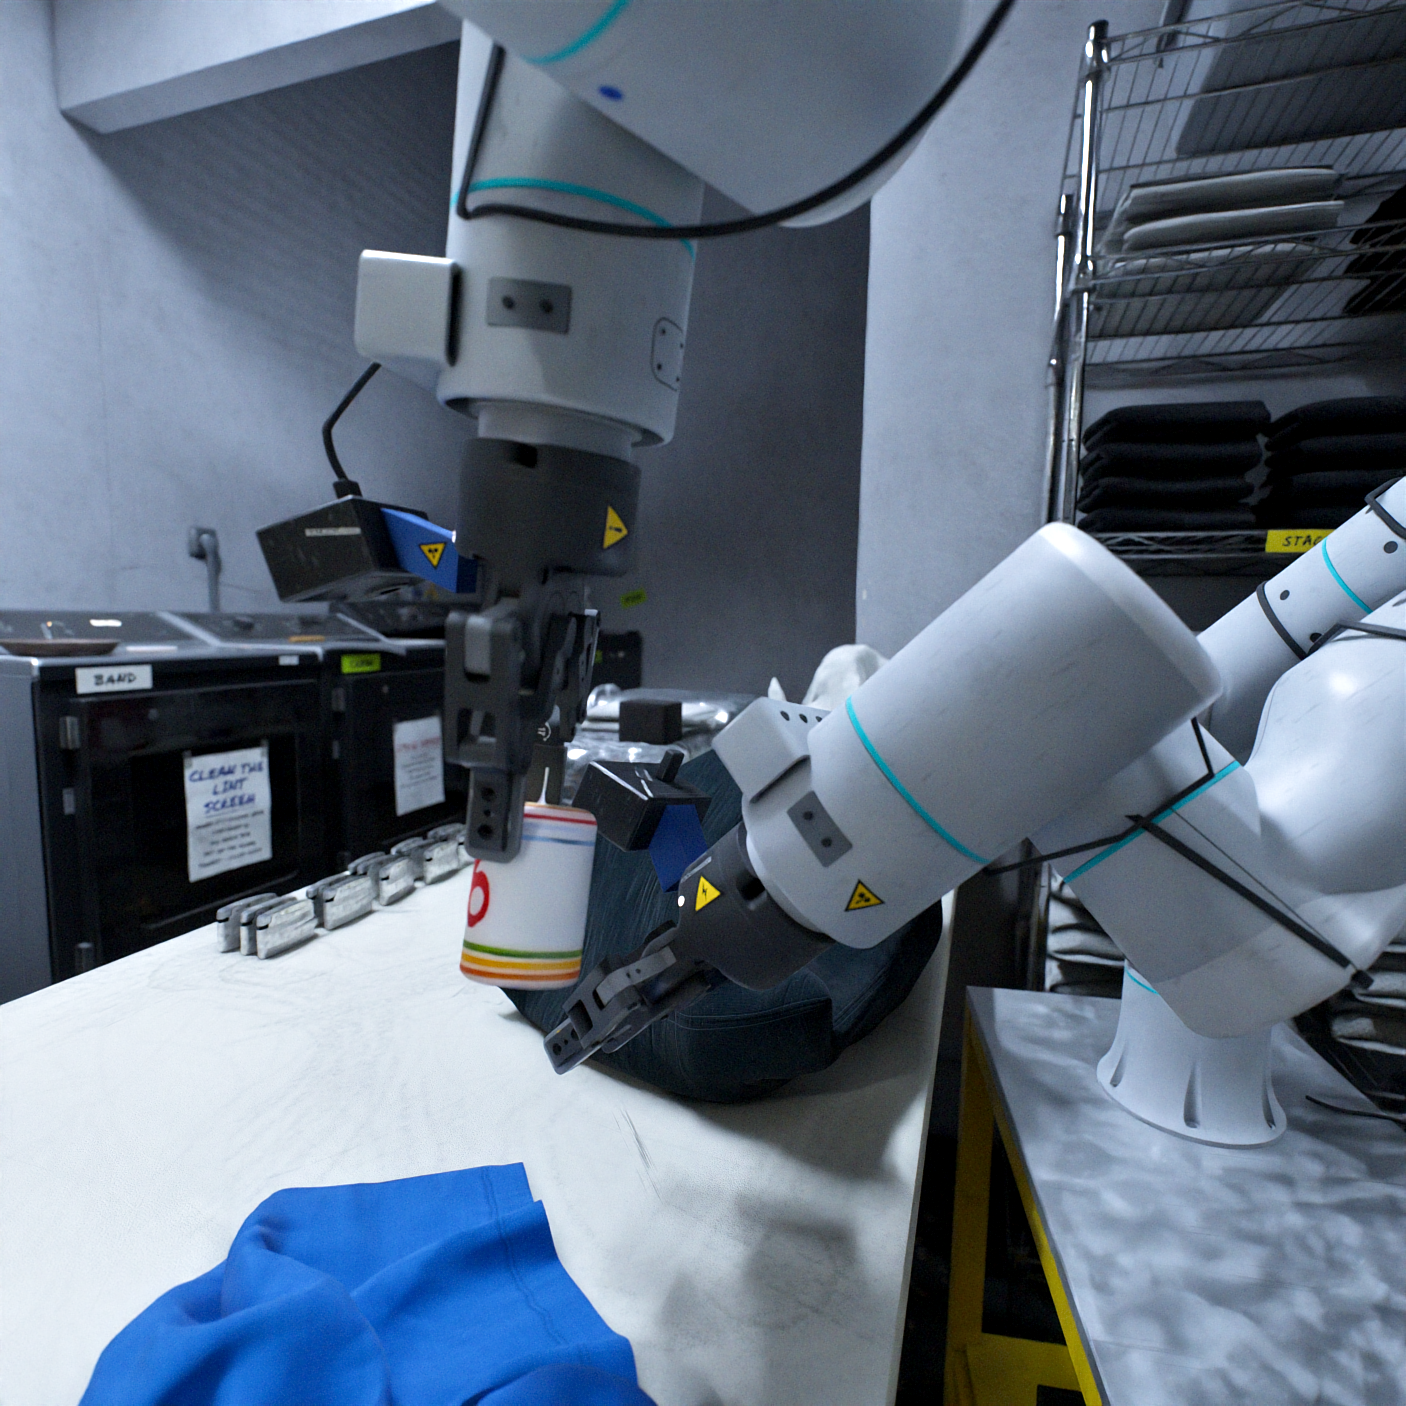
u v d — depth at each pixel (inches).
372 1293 14.91
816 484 148.45
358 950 31.54
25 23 85.10
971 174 58.34
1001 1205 58.15
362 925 34.06
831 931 13.80
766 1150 20.13
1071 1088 31.35
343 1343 13.09
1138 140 54.68
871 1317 15.36
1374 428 40.11
